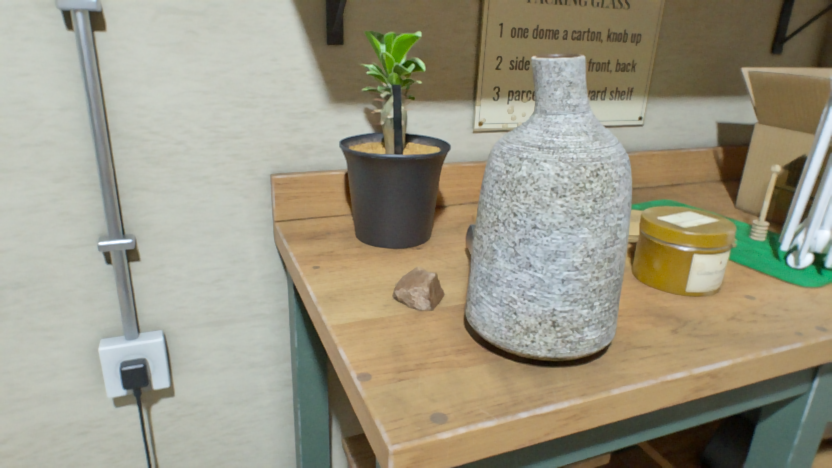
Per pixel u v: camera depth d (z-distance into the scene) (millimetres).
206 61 745
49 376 804
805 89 809
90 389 833
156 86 732
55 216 739
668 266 644
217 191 806
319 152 843
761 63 1121
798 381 633
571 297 464
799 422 662
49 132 705
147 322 831
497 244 477
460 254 740
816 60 1177
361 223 754
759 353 535
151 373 826
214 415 925
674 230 629
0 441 809
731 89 1114
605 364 507
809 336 567
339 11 748
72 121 710
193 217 806
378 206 725
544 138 454
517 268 468
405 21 826
